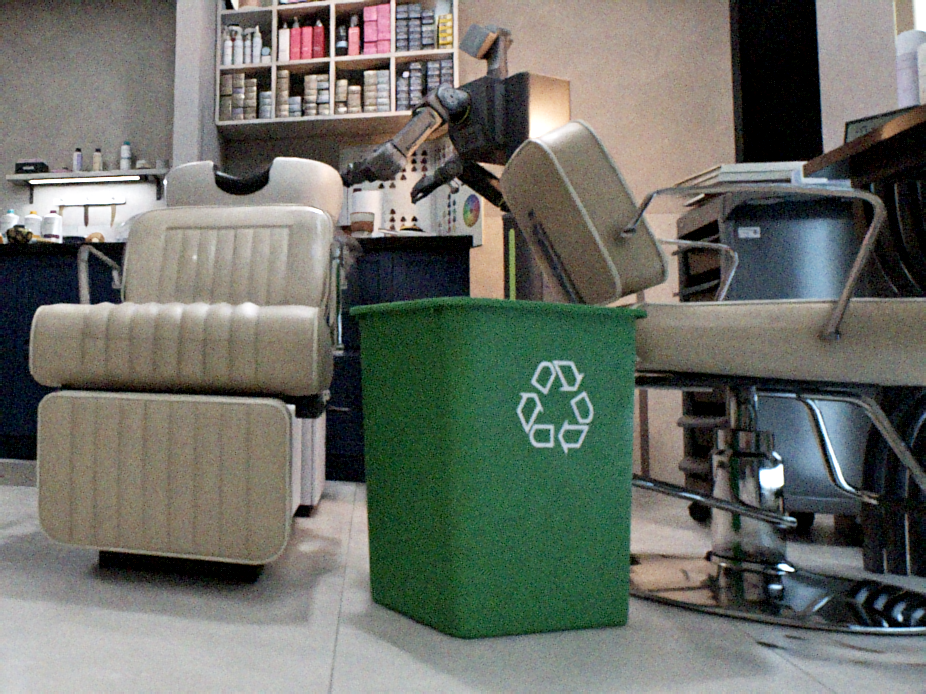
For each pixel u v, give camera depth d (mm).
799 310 1379
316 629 1237
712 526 1606
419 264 3003
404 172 3604
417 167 3589
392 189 3612
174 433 1407
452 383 1234
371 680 1033
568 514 1272
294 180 2317
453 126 2668
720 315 1408
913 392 1624
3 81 4258
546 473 1261
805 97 5512
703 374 1583
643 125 3401
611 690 1025
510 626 1230
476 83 2587
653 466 3263
